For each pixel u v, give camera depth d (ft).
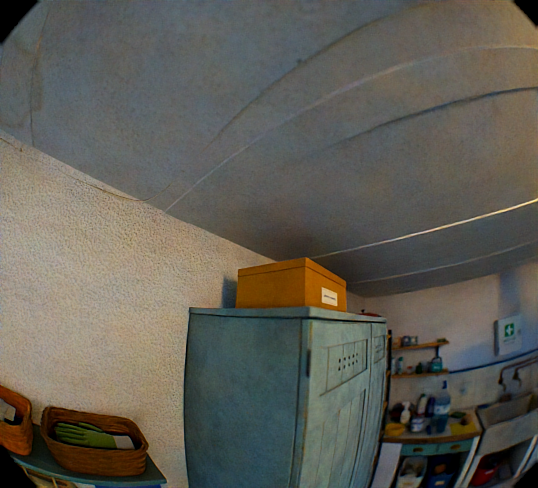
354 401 1.671
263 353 1.442
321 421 1.143
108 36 0.476
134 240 2.003
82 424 0.775
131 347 1.677
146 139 1.319
